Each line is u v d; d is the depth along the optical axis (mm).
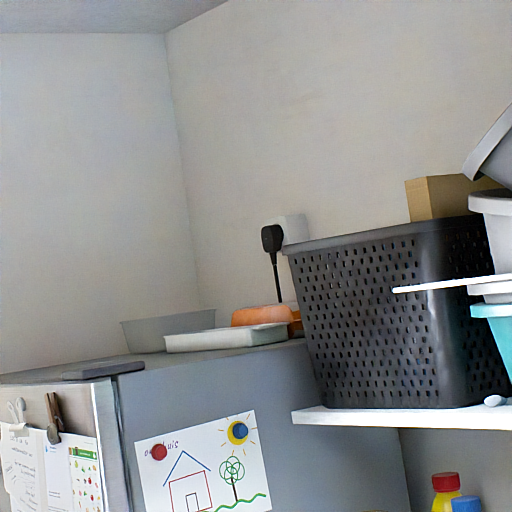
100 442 1638
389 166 1994
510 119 1324
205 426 1729
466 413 1476
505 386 1573
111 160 2445
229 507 1730
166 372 1709
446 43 1866
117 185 2443
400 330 1590
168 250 2484
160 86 2535
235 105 2355
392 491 1893
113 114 2464
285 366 1820
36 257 2323
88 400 1643
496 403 1494
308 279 1742
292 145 2210
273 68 2244
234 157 2369
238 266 2382
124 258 2426
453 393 1531
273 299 2291
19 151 2338
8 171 2320
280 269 2266
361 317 1651
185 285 2493
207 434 1729
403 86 1953
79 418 1658
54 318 2324
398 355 1599
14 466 1813
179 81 2520
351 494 1849
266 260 2302
